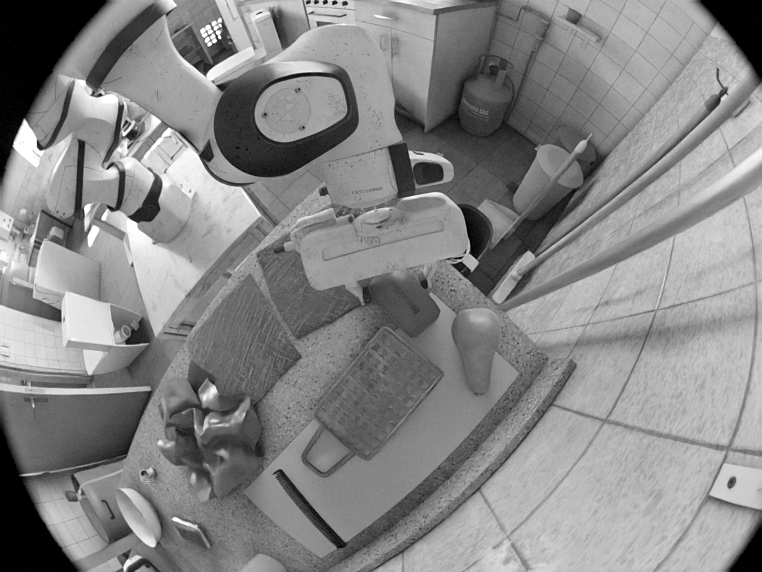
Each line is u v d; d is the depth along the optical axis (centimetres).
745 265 8.3
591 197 90.2
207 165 19.7
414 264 31.6
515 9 68.5
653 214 32.3
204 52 158.2
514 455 28.4
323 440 34.5
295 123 13.7
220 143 12.2
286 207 137.2
